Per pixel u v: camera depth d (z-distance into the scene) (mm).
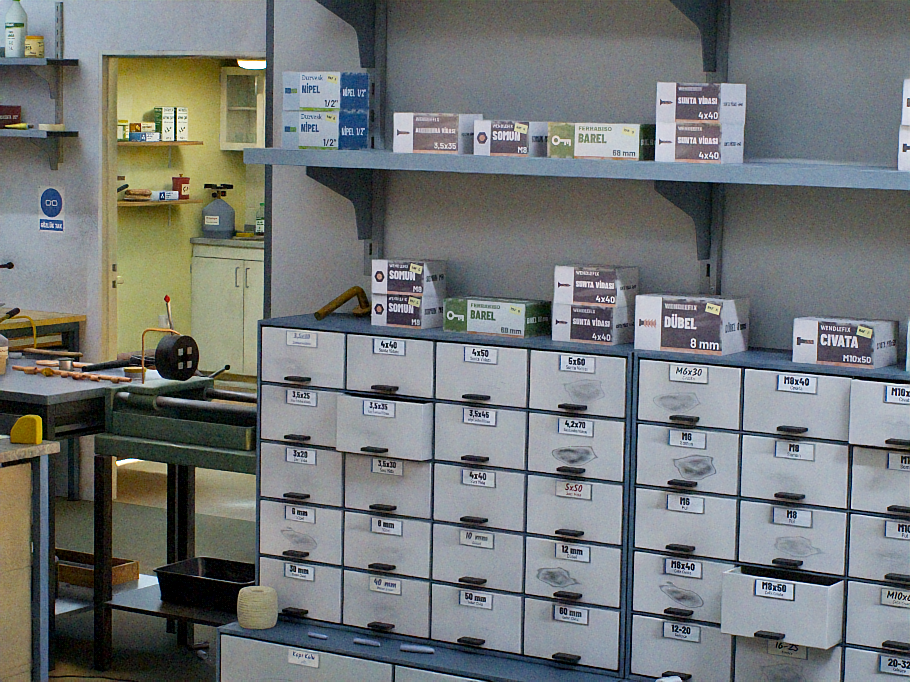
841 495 3594
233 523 9271
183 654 7109
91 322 9639
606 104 4009
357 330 4068
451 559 3999
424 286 4067
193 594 6803
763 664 3691
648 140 3805
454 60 4170
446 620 4015
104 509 6827
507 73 4112
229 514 9465
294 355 4146
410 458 3992
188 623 7215
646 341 3812
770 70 3837
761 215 3868
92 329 9639
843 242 3792
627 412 3788
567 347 3840
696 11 3789
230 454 6574
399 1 4224
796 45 3808
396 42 4234
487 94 4138
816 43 3789
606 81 4006
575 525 3858
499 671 3868
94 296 9618
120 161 12948
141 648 7175
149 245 13220
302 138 4122
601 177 3728
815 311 3829
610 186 4018
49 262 9738
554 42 4055
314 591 4166
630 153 3781
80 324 9673
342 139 4086
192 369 6929
